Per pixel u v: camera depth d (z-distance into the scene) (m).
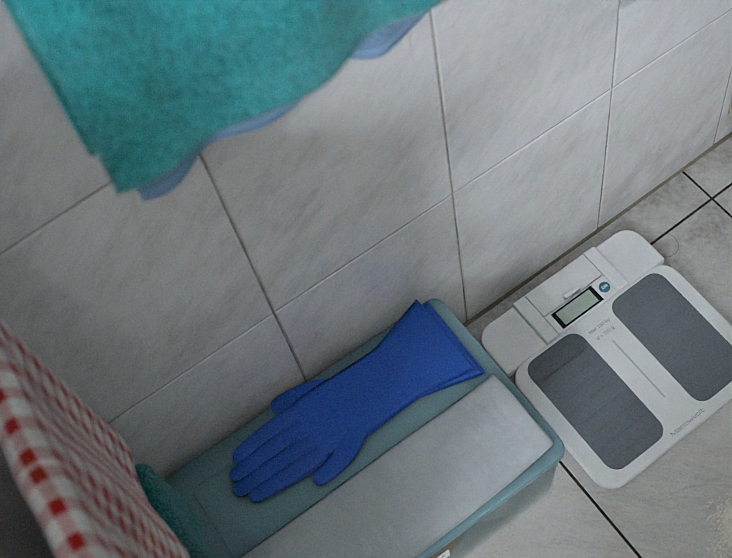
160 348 1.027
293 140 0.916
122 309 0.943
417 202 1.122
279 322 1.133
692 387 1.310
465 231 1.238
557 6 1.009
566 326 1.375
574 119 1.199
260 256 1.017
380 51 0.732
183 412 1.146
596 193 1.388
